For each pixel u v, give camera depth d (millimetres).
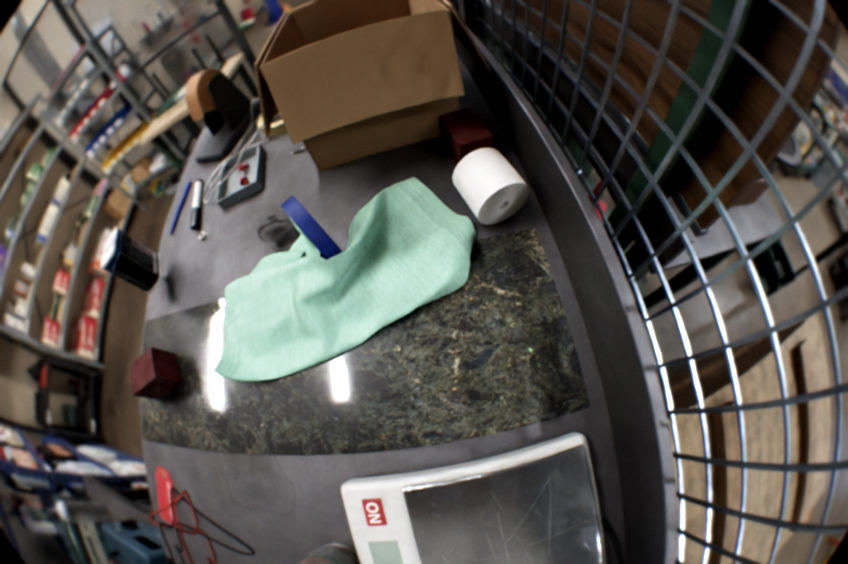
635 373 201
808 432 229
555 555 176
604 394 262
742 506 89
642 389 191
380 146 423
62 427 935
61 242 1301
